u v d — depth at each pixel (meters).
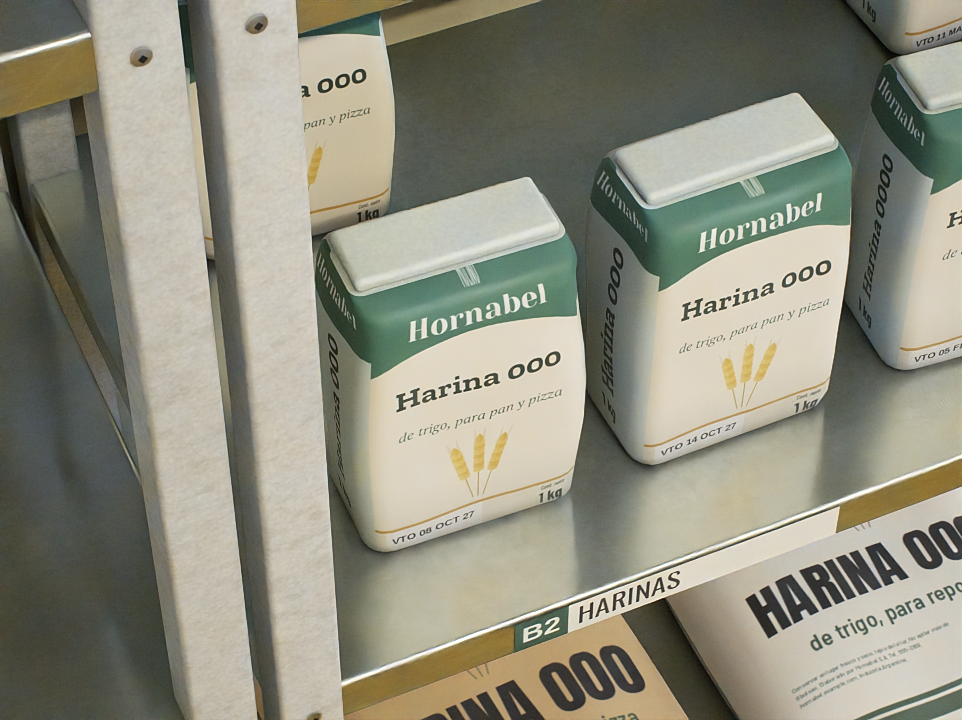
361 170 1.274
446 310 1.055
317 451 0.986
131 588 1.146
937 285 1.191
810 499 1.183
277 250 0.898
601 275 1.147
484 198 1.084
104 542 1.164
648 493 1.185
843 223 1.127
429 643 1.126
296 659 1.078
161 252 0.873
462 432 1.113
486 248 1.065
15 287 1.276
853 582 1.544
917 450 1.204
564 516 1.176
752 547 1.176
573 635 1.518
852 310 1.261
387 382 1.070
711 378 1.162
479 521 1.168
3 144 1.360
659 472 1.194
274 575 1.030
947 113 1.131
